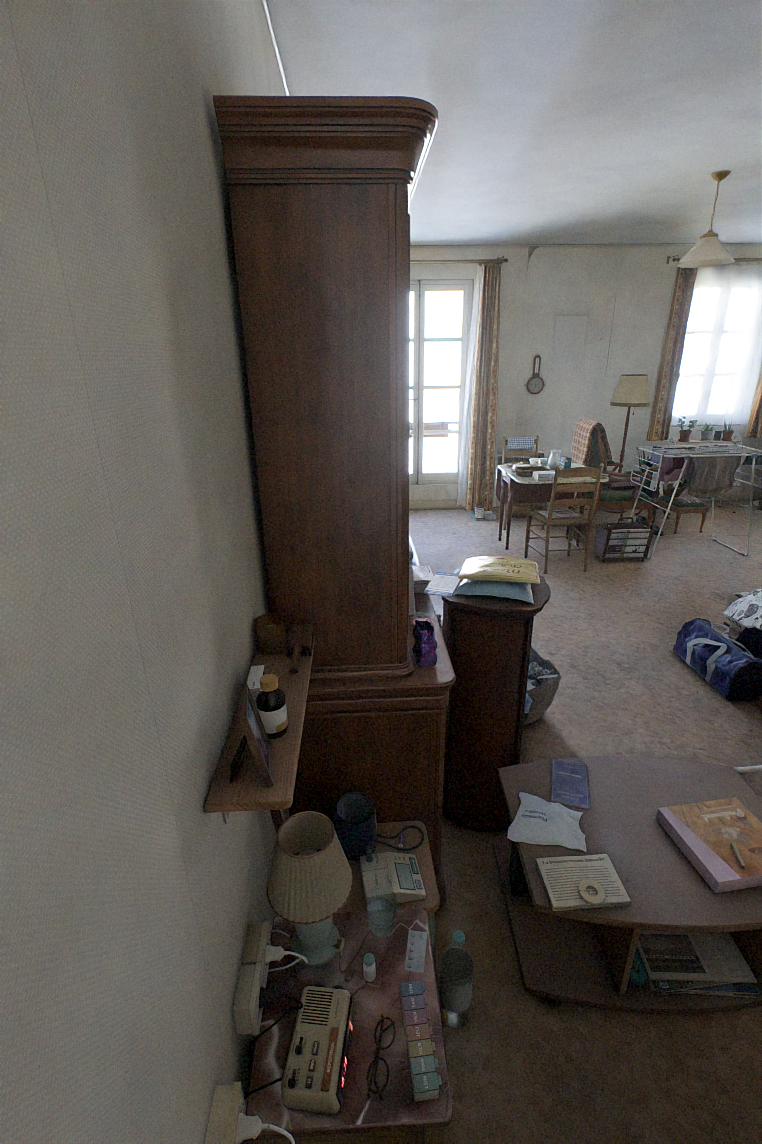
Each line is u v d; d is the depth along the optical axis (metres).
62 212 0.485
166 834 0.688
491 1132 1.299
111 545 0.561
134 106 0.658
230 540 1.078
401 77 2.239
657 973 1.512
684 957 1.550
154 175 0.718
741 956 1.551
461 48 2.035
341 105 0.995
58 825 0.449
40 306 0.446
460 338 5.974
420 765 1.604
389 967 1.176
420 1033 1.039
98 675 0.524
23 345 0.422
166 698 0.703
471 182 3.602
